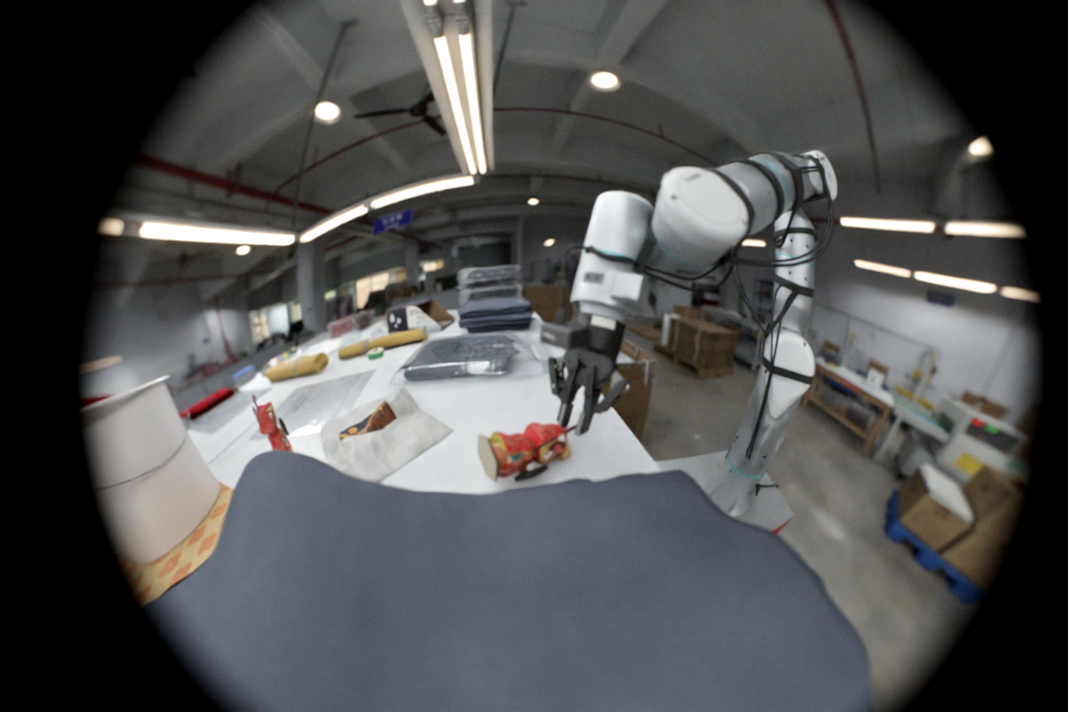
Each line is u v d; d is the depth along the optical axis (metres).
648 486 0.212
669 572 0.101
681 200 0.156
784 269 0.267
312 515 0.067
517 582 0.102
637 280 0.266
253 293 3.095
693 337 2.876
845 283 1.787
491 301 1.242
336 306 6.837
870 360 1.269
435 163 3.002
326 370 0.662
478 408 0.489
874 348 1.281
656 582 0.095
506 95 1.683
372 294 7.887
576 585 0.101
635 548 0.136
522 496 0.198
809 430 1.451
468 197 5.863
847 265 1.583
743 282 5.317
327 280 8.282
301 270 2.663
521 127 2.898
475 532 0.147
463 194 5.755
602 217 0.289
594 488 0.210
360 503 0.118
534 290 5.254
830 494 0.661
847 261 1.547
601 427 0.436
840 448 0.998
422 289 13.134
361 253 9.592
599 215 0.293
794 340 0.239
